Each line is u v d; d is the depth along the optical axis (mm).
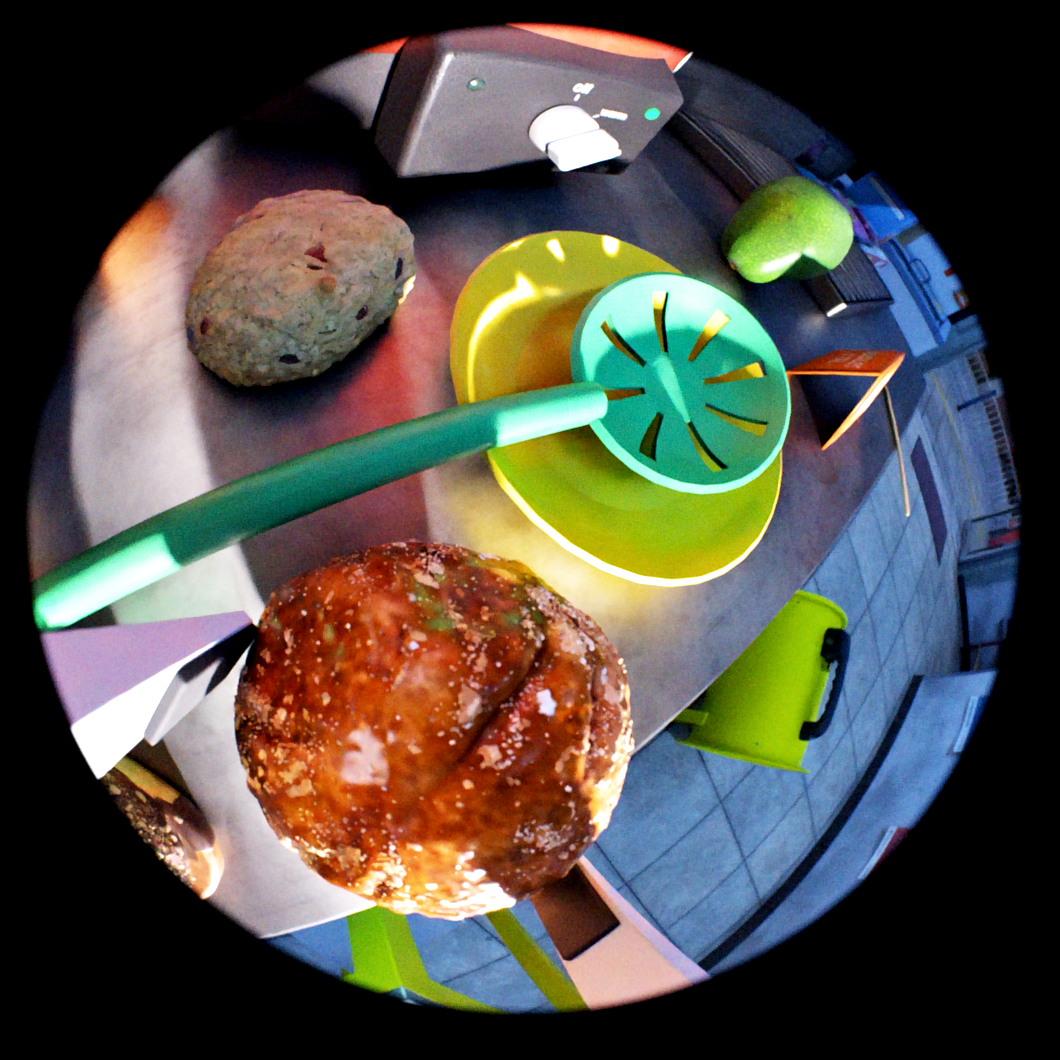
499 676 52
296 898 78
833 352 222
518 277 127
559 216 162
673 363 135
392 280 108
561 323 142
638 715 129
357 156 133
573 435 134
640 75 94
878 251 740
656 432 133
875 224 678
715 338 135
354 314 101
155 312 95
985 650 2254
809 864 1192
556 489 123
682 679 137
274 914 73
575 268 139
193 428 97
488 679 51
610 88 97
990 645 2103
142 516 87
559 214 162
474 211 146
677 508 141
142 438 90
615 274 145
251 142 115
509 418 95
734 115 248
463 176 149
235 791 82
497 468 103
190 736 81
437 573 66
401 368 123
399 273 110
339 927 448
